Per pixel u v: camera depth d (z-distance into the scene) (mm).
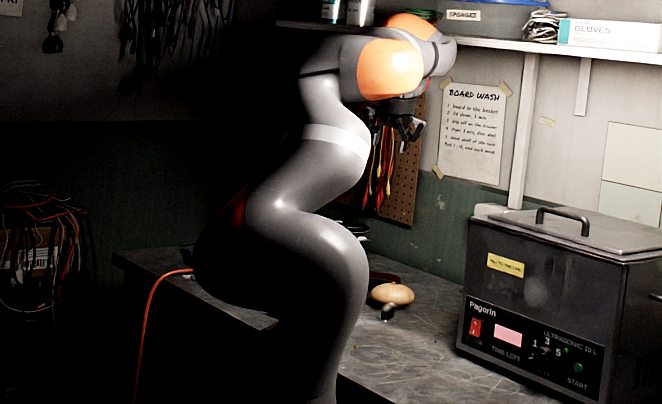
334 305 1324
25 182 2828
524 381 1727
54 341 2543
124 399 2407
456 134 2367
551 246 1675
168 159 3096
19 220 2522
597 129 2054
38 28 2806
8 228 2509
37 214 2583
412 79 1607
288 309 1328
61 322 2553
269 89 2997
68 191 2908
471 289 1812
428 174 2436
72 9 2803
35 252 2488
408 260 2474
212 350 3158
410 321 2020
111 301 3028
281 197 1410
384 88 1589
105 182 2976
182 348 3196
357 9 2432
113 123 2972
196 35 3112
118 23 2950
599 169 2045
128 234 3039
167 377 2774
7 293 2462
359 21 2431
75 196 2923
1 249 2495
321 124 1491
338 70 1580
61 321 2553
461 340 1821
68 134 2890
